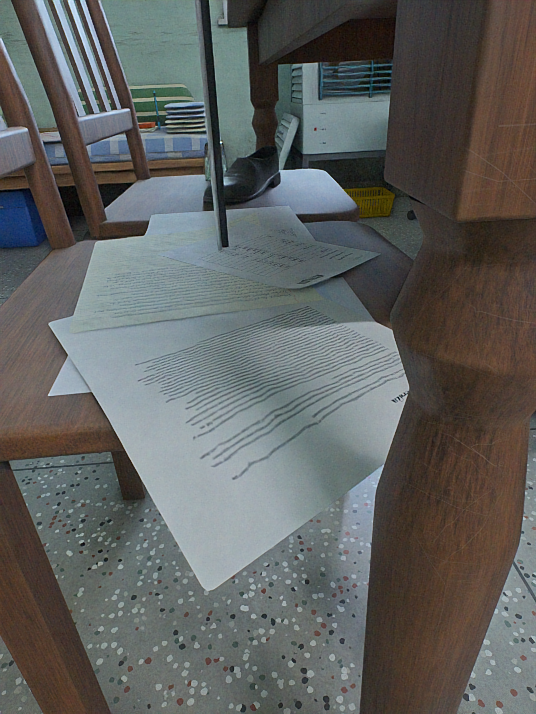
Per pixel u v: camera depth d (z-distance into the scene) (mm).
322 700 537
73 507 803
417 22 125
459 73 105
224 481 266
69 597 660
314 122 2081
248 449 273
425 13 120
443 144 115
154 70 2417
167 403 289
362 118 2087
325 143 2126
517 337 133
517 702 528
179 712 533
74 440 281
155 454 266
